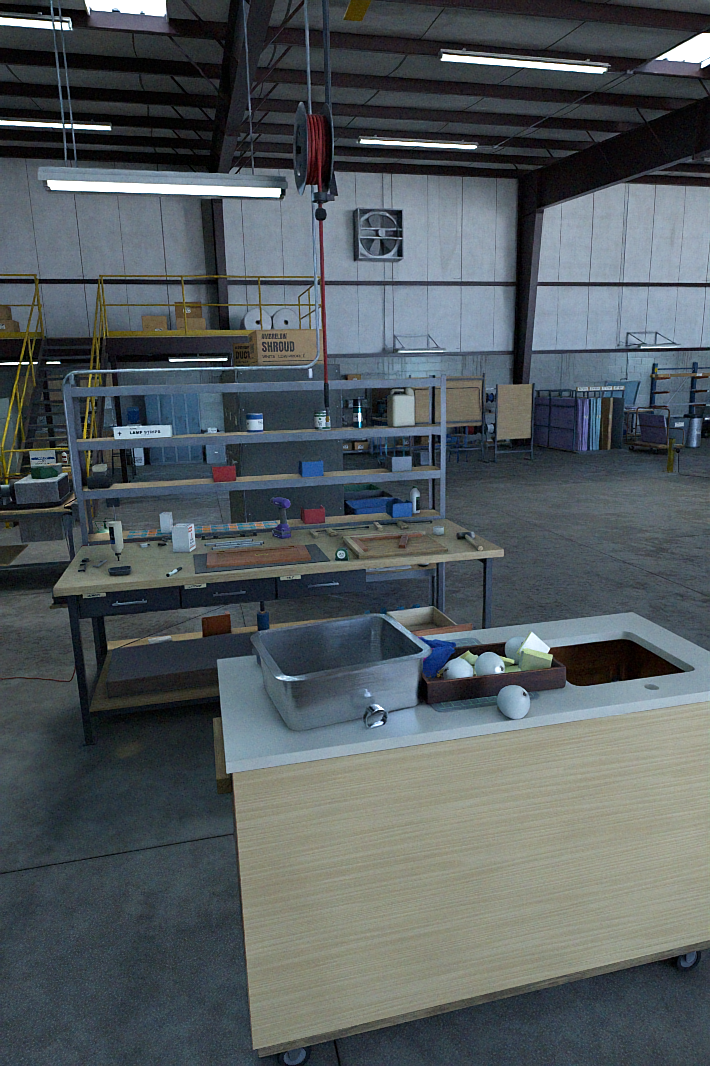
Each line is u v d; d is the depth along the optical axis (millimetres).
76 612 3337
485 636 2216
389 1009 1779
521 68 9748
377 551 3712
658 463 13659
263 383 4170
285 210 15654
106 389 3971
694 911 1959
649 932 1936
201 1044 1889
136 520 9295
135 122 12074
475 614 5253
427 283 16606
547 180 15453
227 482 4251
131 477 13702
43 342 11862
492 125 12633
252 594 3532
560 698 1777
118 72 9365
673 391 18822
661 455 14957
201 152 14585
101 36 8530
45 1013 1995
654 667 2265
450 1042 1875
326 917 1671
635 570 6307
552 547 7231
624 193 17446
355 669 1633
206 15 7978
